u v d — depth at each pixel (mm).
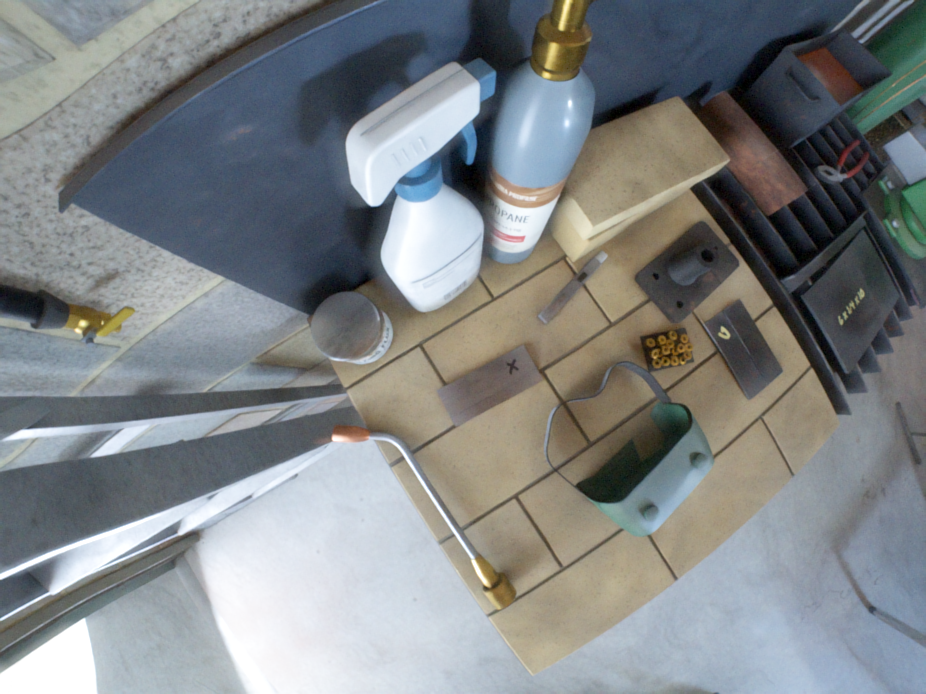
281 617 1100
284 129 177
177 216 181
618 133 349
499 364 397
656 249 427
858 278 418
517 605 351
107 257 182
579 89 180
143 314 251
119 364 281
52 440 282
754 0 258
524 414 390
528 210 283
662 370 399
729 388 396
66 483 169
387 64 176
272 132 174
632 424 388
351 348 337
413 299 345
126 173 136
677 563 359
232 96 141
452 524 353
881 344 423
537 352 403
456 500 373
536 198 264
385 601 1122
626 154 344
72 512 162
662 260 414
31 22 77
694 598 1116
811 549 1133
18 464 261
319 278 352
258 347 446
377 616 1111
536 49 161
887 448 1202
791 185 387
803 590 1097
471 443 384
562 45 149
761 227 452
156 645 1033
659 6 229
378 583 1134
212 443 349
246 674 1038
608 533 366
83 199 127
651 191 336
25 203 111
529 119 189
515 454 382
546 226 426
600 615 348
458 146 209
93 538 171
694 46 311
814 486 1185
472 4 165
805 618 1067
